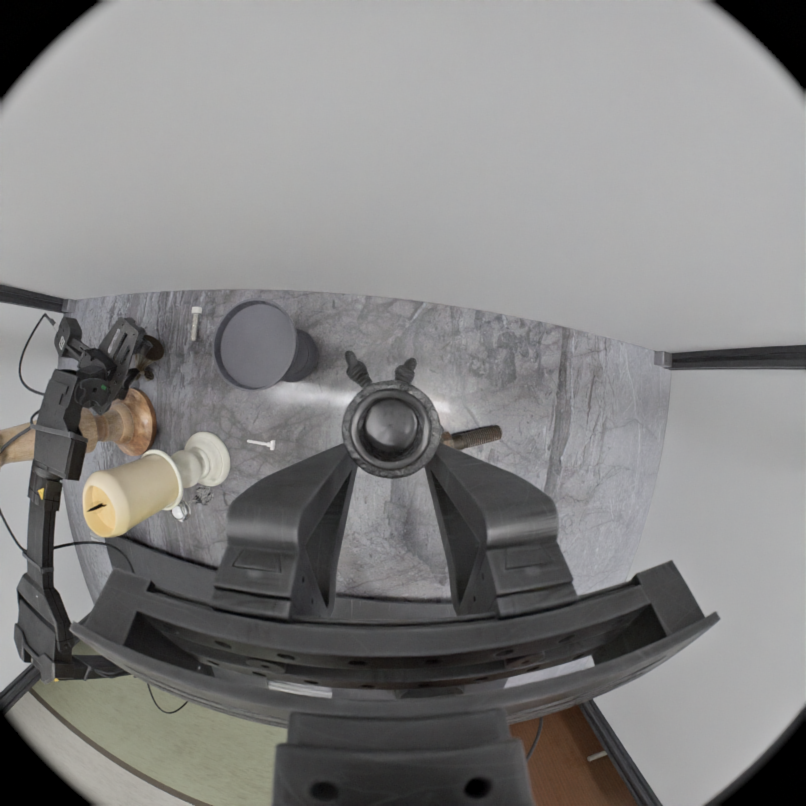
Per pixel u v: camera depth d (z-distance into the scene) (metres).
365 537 0.491
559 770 0.377
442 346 0.477
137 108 0.067
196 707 0.402
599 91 0.067
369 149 0.138
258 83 0.080
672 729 0.210
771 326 0.194
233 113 0.096
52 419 0.196
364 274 0.367
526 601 0.057
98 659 0.203
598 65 0.054
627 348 0.495
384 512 0.489
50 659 0.100
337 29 0.056
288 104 0.098
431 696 0.409
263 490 0.078
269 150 0.133
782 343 0.215
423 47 0.066
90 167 0.094
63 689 0.202
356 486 0.484
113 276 0.325
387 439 0.130
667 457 0.496
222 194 0.176
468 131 0.116
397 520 0.492
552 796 0.292
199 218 0.207
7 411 0.280
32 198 0.084
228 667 0.060
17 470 0.303
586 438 0.501
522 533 0.069
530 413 0.491
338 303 0.463
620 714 0.355
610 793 0.232
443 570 0.503
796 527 0.174
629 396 0.501
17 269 0.185
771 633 0.144
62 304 0.399
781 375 0.238
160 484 0.295
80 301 0.424
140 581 0.052
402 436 0.130
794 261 0.087
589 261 0.234
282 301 0.458
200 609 0.051
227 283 0.417
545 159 0.124
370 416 0.130
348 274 0.371
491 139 0.119
